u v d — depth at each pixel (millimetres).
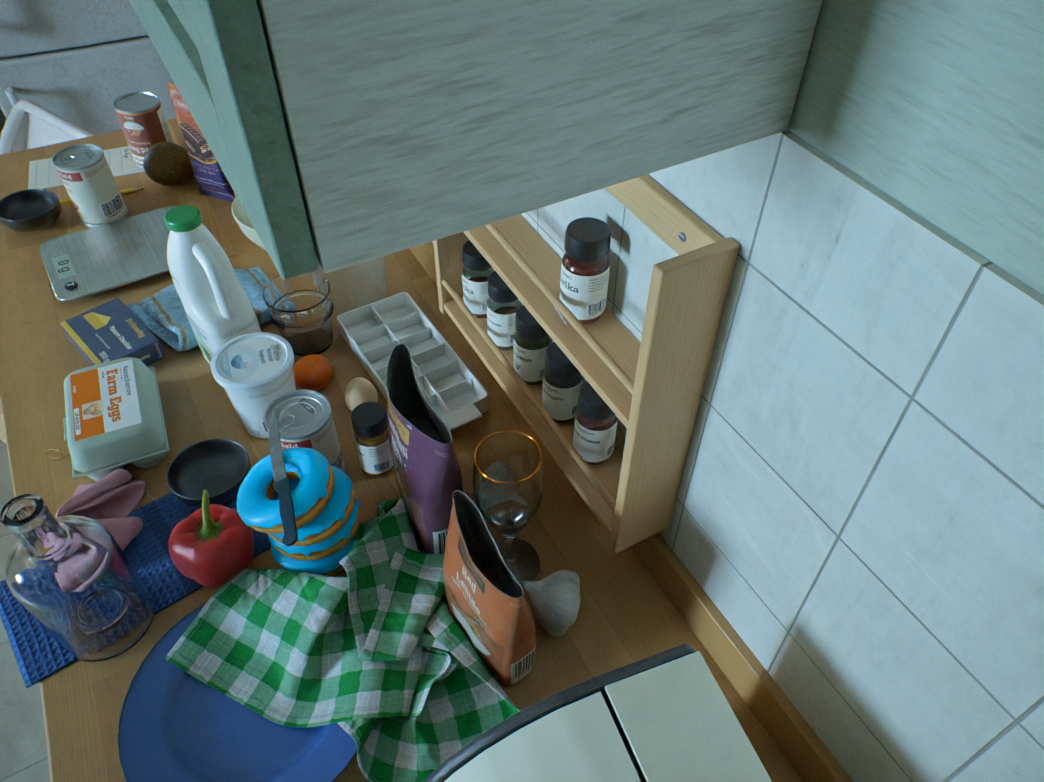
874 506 546
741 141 486
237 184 417
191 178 1414
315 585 815
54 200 1343
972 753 548
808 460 591
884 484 529
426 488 796
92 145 1302
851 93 453
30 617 855
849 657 634
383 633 804
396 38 340
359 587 821
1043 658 466
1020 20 362
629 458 699
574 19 376
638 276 712
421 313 1154
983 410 441
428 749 755
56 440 1023
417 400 900
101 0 2249
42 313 1187
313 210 374
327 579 814
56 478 982
